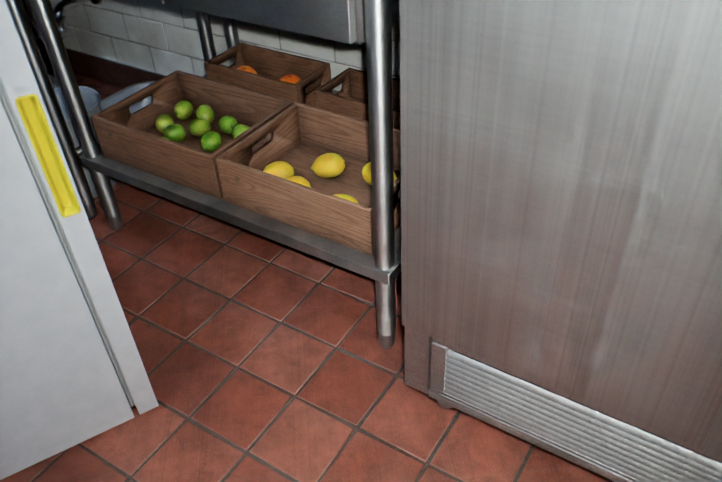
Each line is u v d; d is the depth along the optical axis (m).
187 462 1.273
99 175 1.734
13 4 1.512
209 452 1.288
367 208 1.287
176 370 1.452
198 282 1.673
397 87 1.728
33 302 1.080
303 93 1.755
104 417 1.294
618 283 0.838
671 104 0.678
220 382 1.422
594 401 0.979
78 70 2.664
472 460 1.251
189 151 1.491
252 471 1.253
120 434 1.329
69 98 1.593
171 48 2.290
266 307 1.593
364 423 1.325
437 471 1.236
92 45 2.527
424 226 0.966
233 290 1.646
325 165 1.528
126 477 1.254
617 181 0.759
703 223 0.731
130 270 1.720
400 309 1.569
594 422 1.031
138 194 1.992
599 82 0.706
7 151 0.933
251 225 1.465
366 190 1.519
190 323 1.562
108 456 1.290
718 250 0.740
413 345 1.164
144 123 1.771
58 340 1.144
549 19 0.697
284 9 1.065
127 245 1.802
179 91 1.842
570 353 0.951
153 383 1.426
